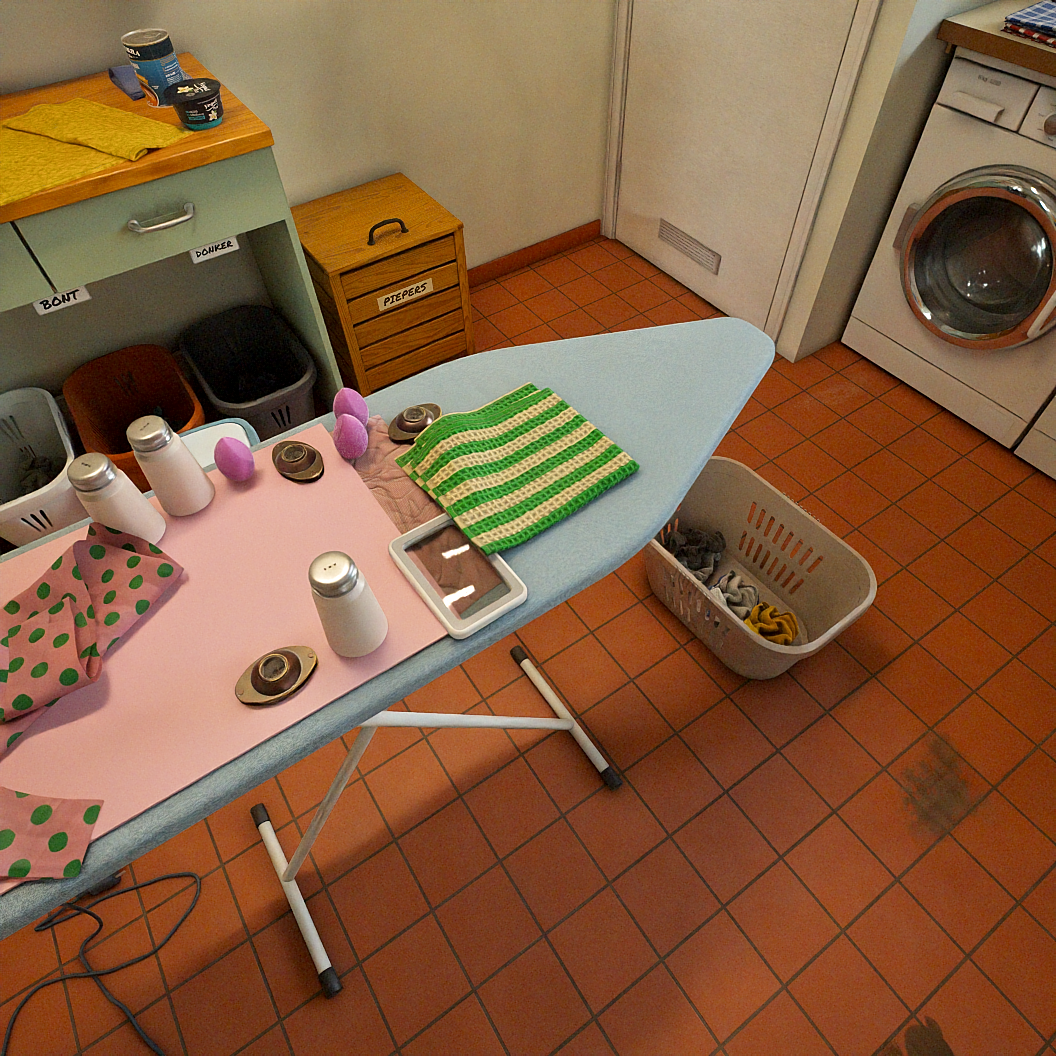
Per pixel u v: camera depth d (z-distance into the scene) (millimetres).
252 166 1405
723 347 915
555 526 740
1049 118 1517
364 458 807
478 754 1484
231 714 615
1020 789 1412
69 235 1304
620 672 1592
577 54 2191
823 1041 1170
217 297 2047
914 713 1516
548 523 731
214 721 611
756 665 1473
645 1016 1197
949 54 1663
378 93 1931
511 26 2018
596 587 1735
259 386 2024
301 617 674
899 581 1724
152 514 717
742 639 1377
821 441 2024
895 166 1841
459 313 2110
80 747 600
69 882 540
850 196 1814
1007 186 1623
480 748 1492
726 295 2351
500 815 1406
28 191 1217
